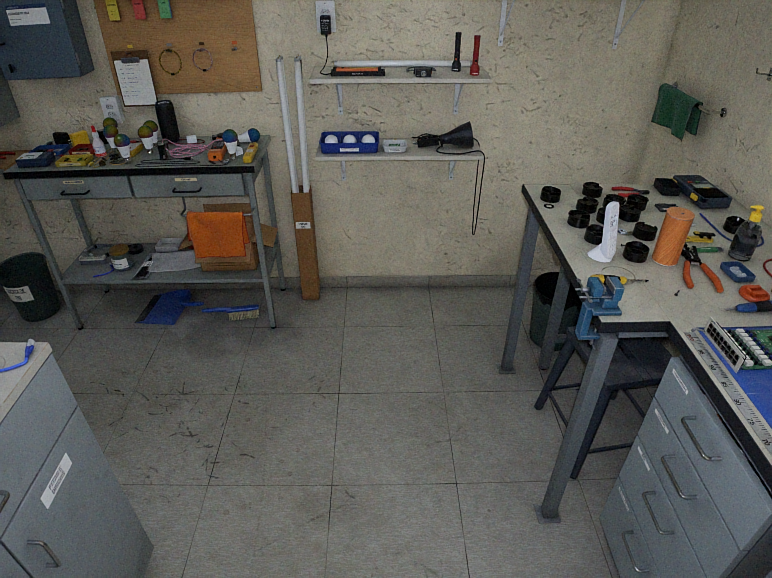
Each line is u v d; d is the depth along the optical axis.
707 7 1.874
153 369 2.318
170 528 1.691
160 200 2.535
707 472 1.060
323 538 1.671
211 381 2.259
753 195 1.674
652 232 1.497
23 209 2.544
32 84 2.192
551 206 1.700
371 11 2.065
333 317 2.633
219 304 2.723
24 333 2.519
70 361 2.356
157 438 2.000
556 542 1.654
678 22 2.074
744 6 1.671
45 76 2.058
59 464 1.105
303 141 2.268
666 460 1.224
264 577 1.563
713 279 1.326
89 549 1.208
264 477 1.861
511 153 2.426
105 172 2.043
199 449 1.960
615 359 1.719
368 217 2.611
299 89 2.138
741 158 1.728
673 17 2.080
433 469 1.891
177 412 2.111
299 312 2.667
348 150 2.192
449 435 2.020
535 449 1.961
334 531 1.691
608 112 2.315
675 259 1.385
